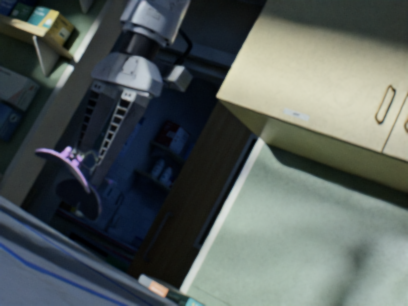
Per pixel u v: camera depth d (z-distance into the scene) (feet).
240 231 7.577
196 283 7.488
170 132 23.129
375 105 6.346
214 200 13.264
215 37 15.681
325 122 6.506
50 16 10.371
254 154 8.015
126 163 22.607
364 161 6.613
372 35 6.750
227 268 7.412
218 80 15.232
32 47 10.910
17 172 9.793
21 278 1.986
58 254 3.541
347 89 6.576
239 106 7.152
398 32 6.626
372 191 7.094
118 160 22.329
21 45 11.069
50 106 10.039
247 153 13.568
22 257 2.518
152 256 13.248
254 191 7.759
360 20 6.907
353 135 6.297
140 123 22.761
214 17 16.006
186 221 13.309
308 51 7.016
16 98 10.104
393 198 6.944
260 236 7.432
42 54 10.251
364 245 6.830
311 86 6.786
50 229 5.406
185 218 13.355
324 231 7.115
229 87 7.256
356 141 6.251
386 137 6.129
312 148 7.161
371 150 6.195
